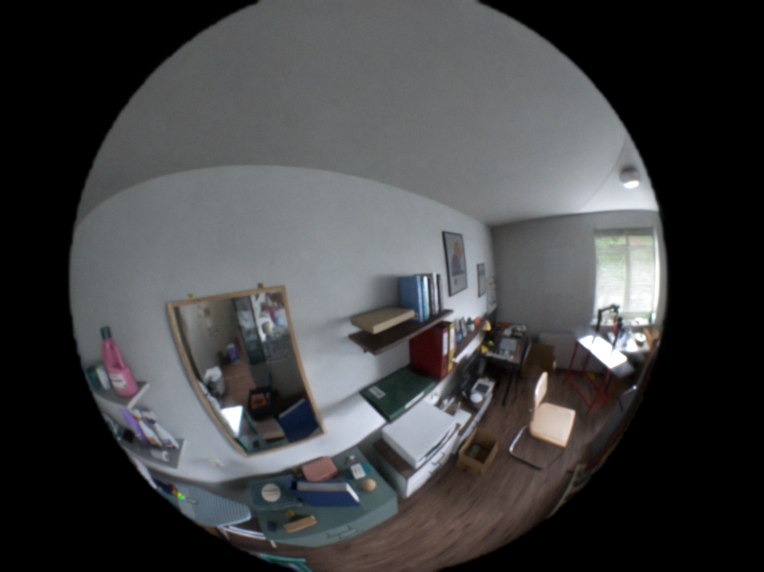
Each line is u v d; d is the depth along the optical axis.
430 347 0.791
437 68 0.161
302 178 0.590
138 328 0.191
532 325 1.722
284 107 0.260
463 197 1.060
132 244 0.177
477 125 0.347
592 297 0.849
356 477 0.442
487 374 1.891
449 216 1.284
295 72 0.158
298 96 0.237
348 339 0.712
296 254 0.590
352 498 0.276
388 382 0.766
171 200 0.280
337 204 0.688
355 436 0.709
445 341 0.732
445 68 0.155
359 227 0.753
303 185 0.595
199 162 0.303
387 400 0.618
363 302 0.761
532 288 1.721
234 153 0.359
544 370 1.206
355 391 0.723
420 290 0.746
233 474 0.264
